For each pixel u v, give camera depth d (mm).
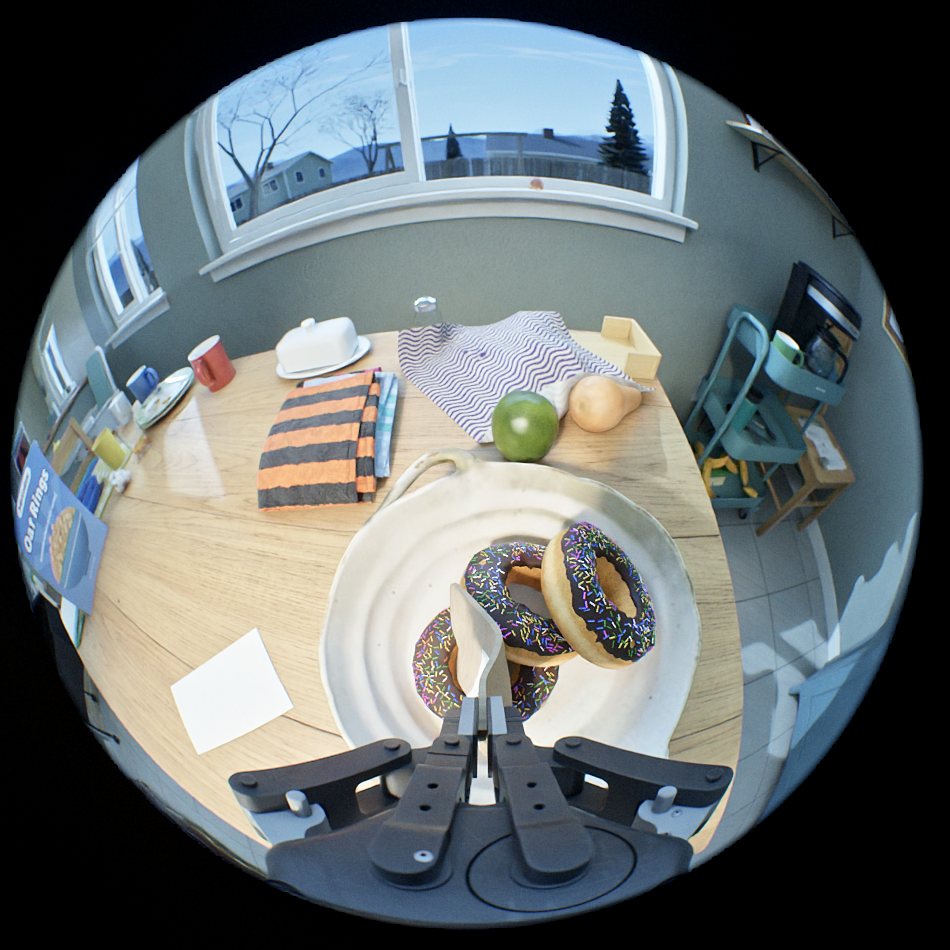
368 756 63
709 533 270
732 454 719
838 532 676
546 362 398
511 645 161
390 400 391
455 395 415
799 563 833
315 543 300
